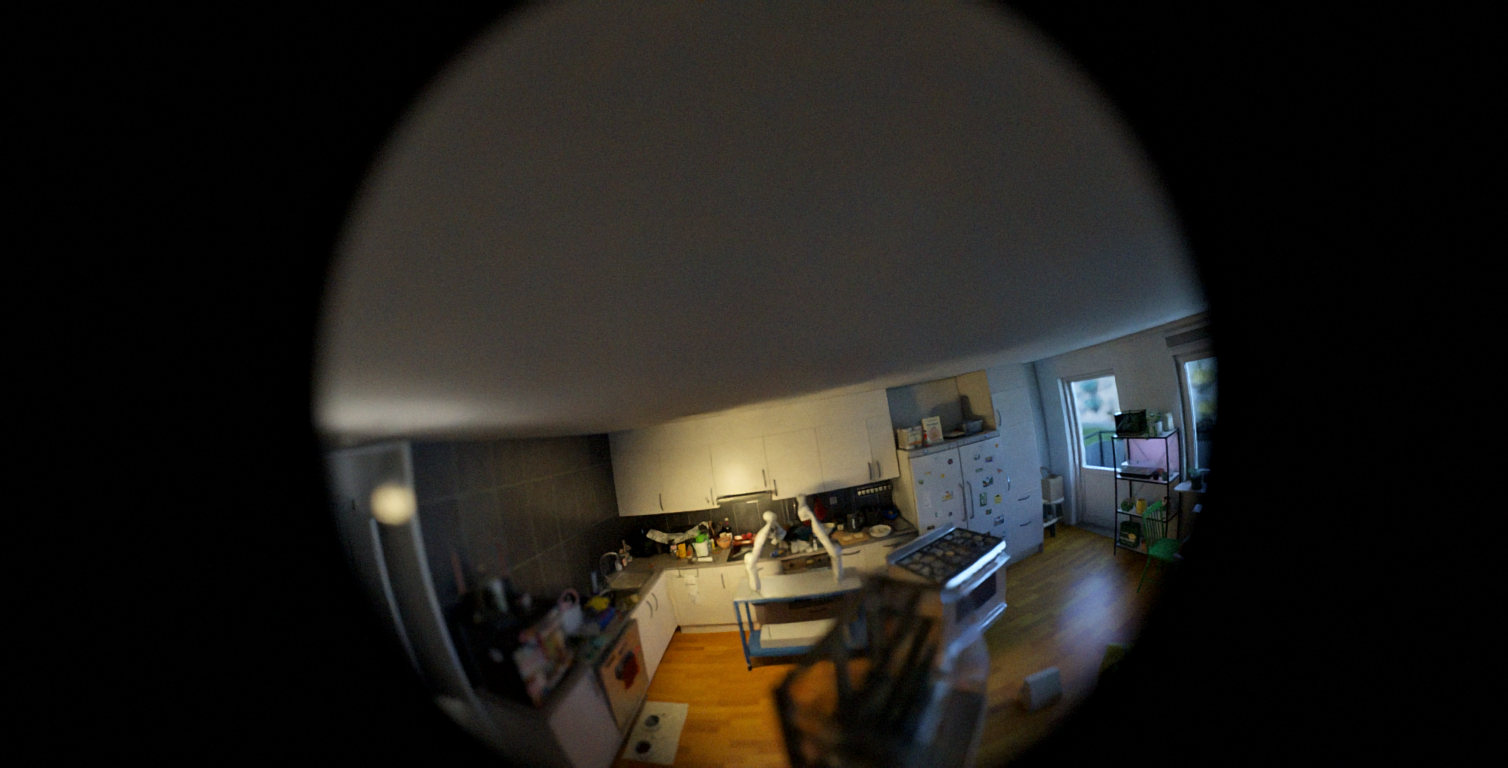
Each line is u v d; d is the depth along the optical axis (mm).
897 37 75
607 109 95
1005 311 539
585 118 95
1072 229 217
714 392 1125
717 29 71
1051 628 1508
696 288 285
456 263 151
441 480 1187
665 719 1537
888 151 142
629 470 3185
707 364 631
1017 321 656
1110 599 1389
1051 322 731
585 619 1702
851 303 395
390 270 123
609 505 2972
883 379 1860
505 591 1398
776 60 87
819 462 3107
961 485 2670
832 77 96
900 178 165
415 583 883
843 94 105
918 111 113
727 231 204
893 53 83
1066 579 1957
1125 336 1957
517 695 865
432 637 837
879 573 2672
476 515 1375
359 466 989
